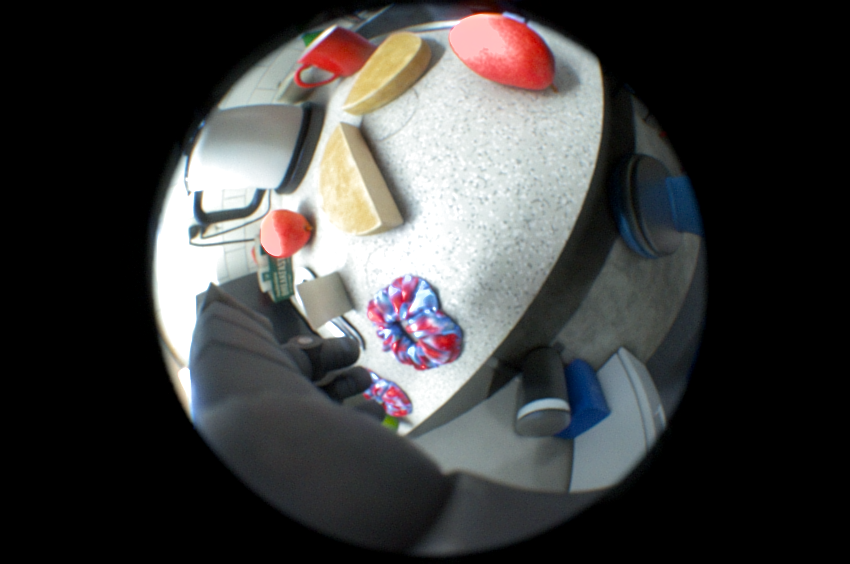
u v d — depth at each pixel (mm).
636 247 470
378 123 127
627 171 338
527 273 116
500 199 110
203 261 176
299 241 192
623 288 639
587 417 573
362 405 95
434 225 137
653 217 288
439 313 151
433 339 151
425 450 515
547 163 87
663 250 283
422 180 130
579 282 788
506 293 127
